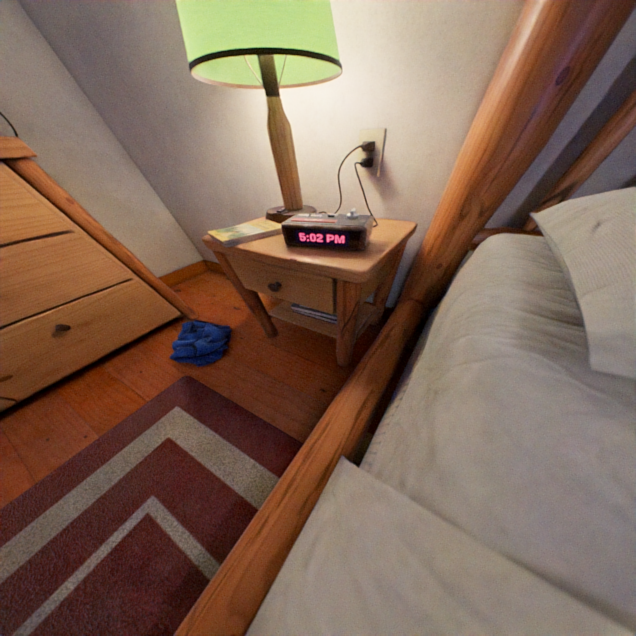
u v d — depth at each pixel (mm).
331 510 141
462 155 390
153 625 401
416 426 202
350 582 98
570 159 403
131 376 852
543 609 78
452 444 140
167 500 544
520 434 133
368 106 470
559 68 269
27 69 690
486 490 113
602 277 171
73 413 738
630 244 176
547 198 399
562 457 123
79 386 823
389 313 1021
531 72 279
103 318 784
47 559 471
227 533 494
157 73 618
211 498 544
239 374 844
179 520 514
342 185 638
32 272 595
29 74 696
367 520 117
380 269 596
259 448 631
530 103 297
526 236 397
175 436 664
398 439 235
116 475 589
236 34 296
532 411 144
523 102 298
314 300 537
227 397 767
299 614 101
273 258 452
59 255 622
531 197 470
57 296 658
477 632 73
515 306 231
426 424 178
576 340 191
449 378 194
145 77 643
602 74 323
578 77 277
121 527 507
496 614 76
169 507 533
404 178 551
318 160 611
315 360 887
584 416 140
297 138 589
